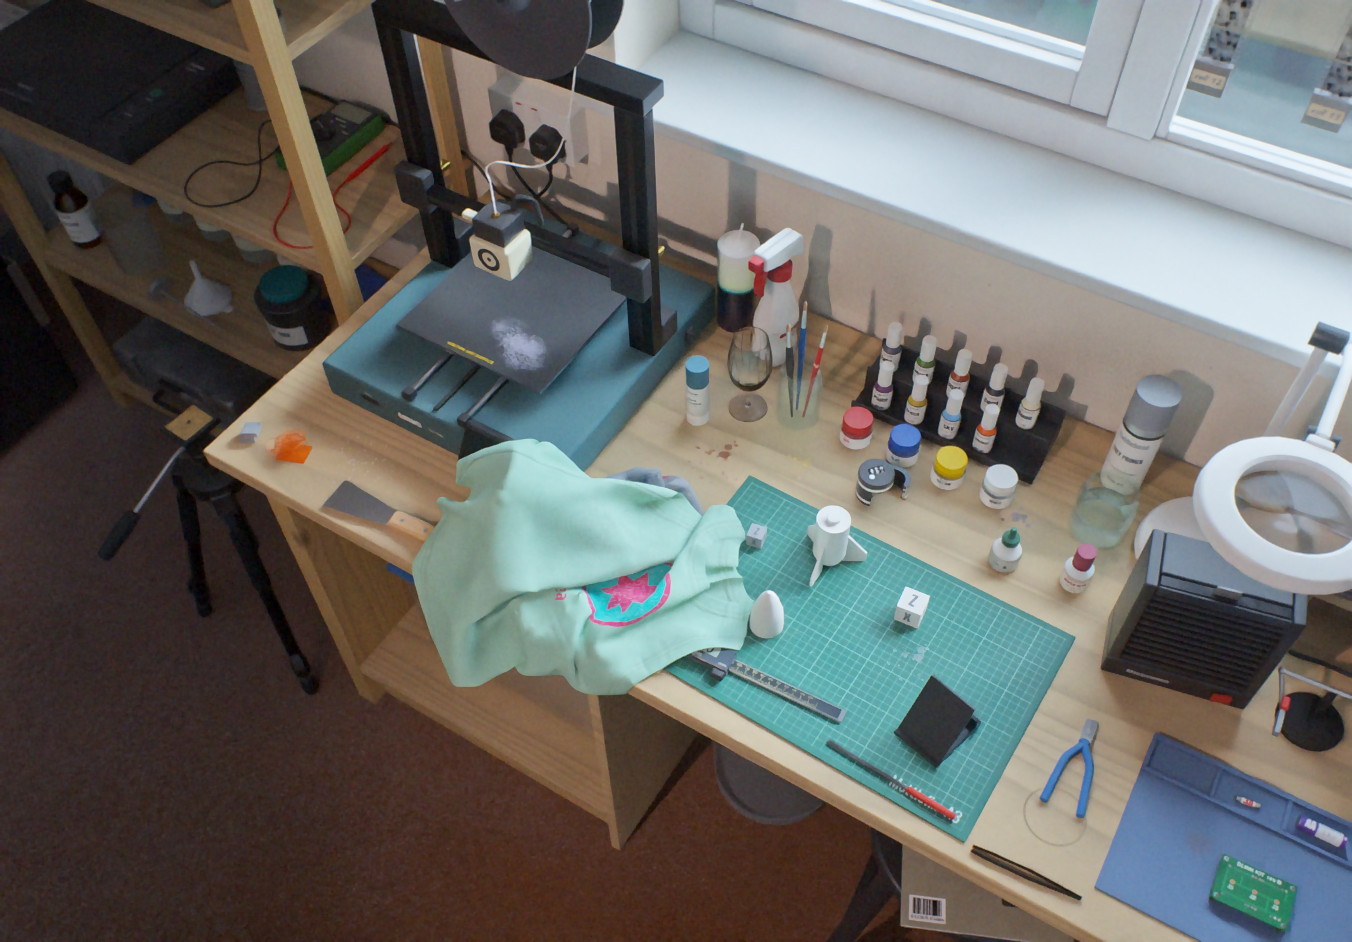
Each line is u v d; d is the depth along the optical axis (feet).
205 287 7.294
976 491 5.154
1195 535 4.897
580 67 4.417
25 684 7.504
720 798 6.971
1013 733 4.461
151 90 6.487
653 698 4.605
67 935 6.563
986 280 5.157
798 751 4.444
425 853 6.803
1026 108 5.094
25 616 7.805
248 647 7.634
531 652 4.763
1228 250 4.782
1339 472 3.537
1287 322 4.536
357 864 6.771
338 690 7.439
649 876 6.703
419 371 5.298
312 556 6.149
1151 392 4.713
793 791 6.976
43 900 6.681
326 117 6.423
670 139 5.572
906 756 4.414
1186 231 4.854
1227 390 4.888
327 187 5.556
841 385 5.535
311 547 6.109
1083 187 5.030
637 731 6.109
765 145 5.238
